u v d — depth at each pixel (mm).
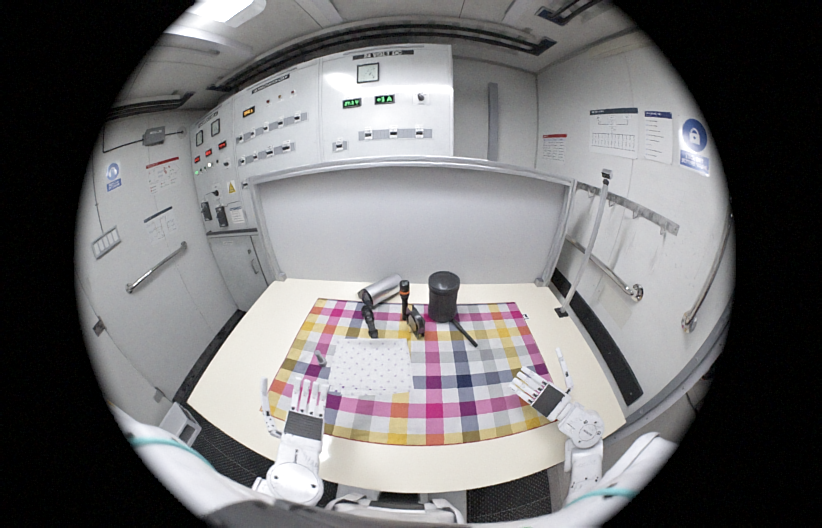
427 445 350
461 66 945
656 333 277
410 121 805
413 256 904
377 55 624
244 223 1126
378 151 888
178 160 745
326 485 540
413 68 659
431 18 456
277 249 924
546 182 689
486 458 296
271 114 772
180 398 620
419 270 938
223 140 819
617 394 376
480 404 442
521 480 497
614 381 426
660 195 272
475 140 1232
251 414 353
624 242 508
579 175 779
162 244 738
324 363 557
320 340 658
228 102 680
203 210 1061
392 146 872
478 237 841
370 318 722
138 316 451
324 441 343
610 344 515
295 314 769
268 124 801
